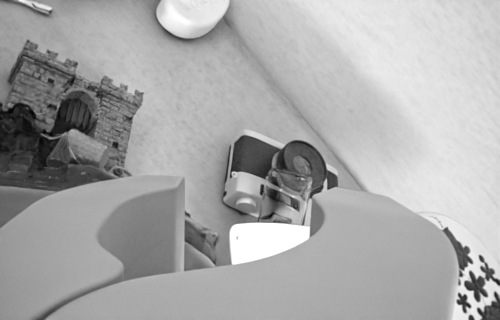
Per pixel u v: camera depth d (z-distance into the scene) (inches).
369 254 3.97
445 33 21.77
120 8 23.77
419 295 3.48
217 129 23.58
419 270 3.78
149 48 23.62
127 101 20.15
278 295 3.41
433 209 25.43
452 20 21.42
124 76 22.36
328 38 24.71
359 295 3.45
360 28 23.66
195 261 16.88
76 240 3.98
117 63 22.47
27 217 4.32
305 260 3.84
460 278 19.68
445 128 23.44
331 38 24.63
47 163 14.91
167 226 5.63
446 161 24.06
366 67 24.28
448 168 24.15
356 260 3.87
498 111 21.91
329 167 24.02
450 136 23.47
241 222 22.15
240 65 25.89
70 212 4.46
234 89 25.05
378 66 23.94
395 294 3.48
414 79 23.29
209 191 22.03
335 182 23.85
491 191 23.50
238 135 22.90
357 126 25.81
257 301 3.34
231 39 26.33
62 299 3.28
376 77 24.22
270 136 24.91
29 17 21.34
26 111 16.75
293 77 26.64
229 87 24.95
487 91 21.82
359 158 26.50
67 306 3.20
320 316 3.22
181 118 22.88
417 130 24.20
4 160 14.96
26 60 18.67
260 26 26.45
